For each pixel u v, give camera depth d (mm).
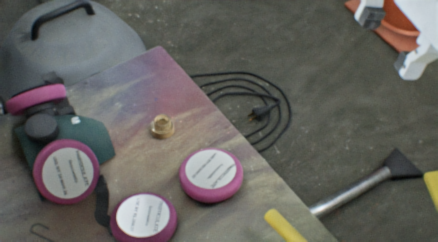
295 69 2657
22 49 2094
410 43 2696
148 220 1165
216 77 2644
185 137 1292
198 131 1299
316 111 2550
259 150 2456
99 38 2102
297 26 2774
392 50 2698
